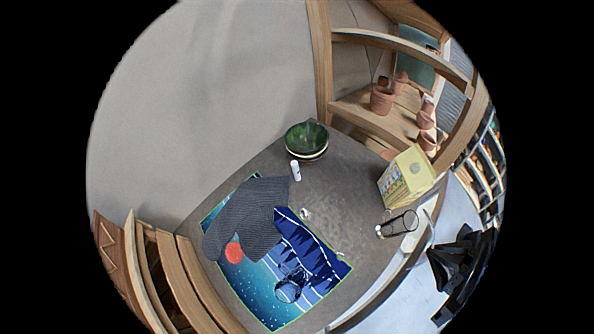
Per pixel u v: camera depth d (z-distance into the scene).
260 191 0.322
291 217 0.283
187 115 0.191
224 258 0.246
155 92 0.103
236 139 0.325
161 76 0.092
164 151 0.187
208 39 0.108
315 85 0.386
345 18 0.201
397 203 0.210
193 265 0.208
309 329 0.140
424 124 0.320
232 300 0.187
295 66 0.288
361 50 0.378
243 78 0.228
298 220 0.278
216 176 0.343
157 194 0.209
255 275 0.221
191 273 0.181
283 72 0.281
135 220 0.110
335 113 0.424
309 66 0.314
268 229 0.259
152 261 0.162
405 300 0.124
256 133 0.361
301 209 0.280
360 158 0.341
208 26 0.081
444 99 0.781
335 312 0.157
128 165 0.111
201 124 0.229
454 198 0.202
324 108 0.437
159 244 0.149
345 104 0.482
